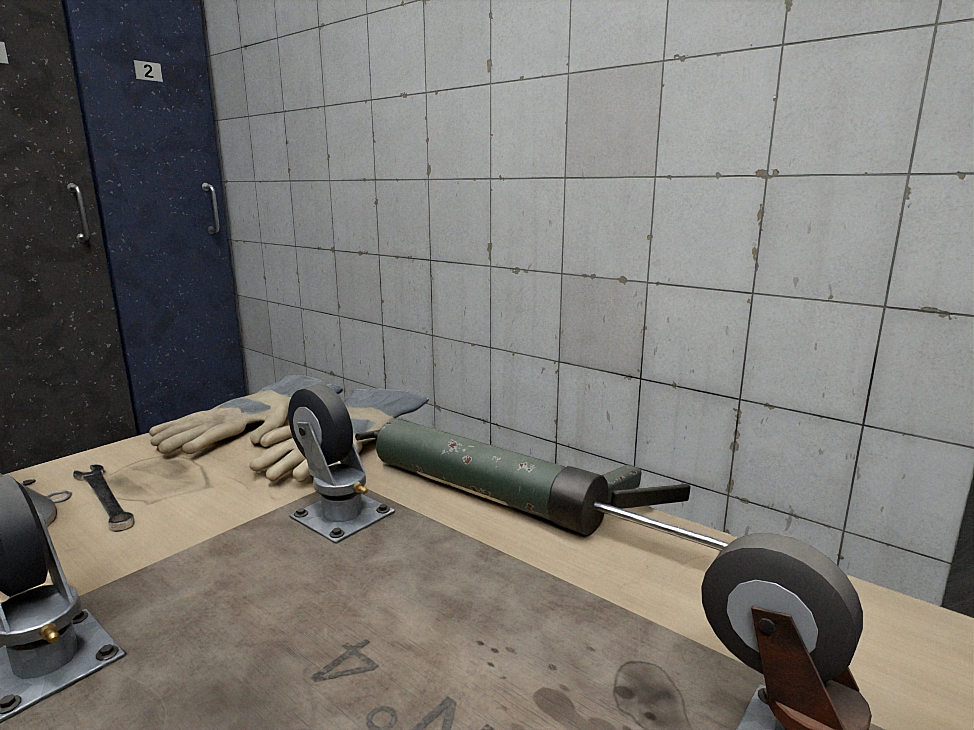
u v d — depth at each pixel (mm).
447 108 1101
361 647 412
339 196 1347
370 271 1334
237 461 732
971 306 686
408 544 530
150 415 1582
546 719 357
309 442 554
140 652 409
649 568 526
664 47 838
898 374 745
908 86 680
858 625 296
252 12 1403
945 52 654
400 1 1117
